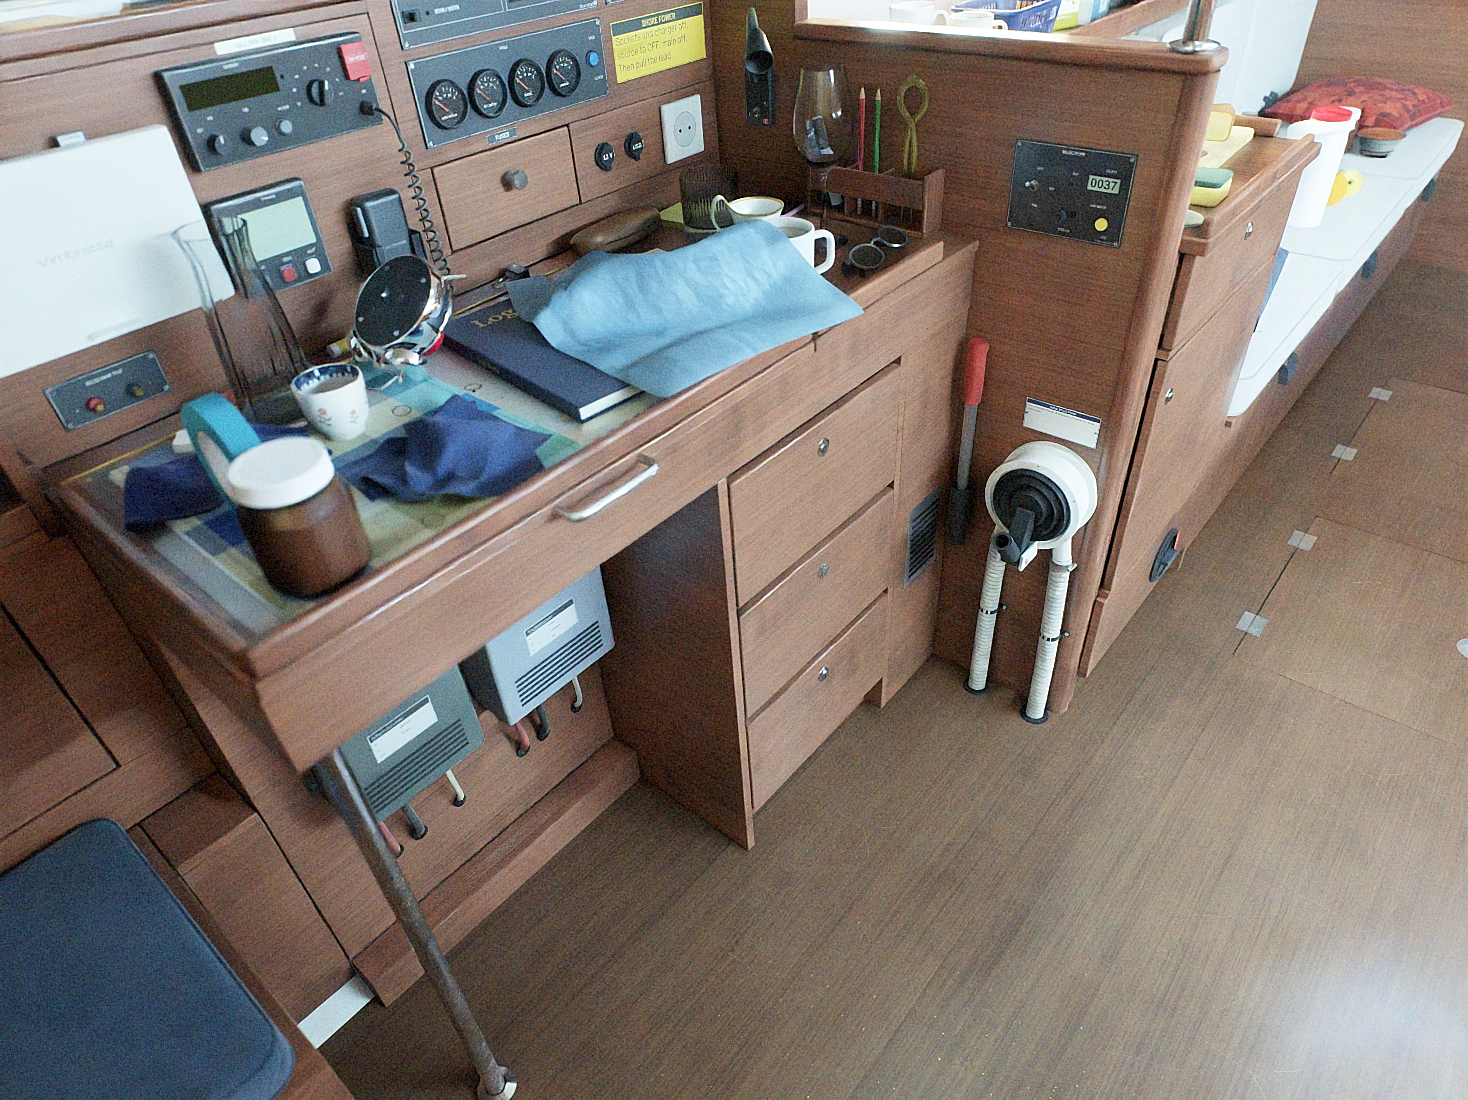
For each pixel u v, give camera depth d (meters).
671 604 1.257
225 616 0.753
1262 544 2.022
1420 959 1.297
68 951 0.899
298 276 1.063
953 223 1.326
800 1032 1.268
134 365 0.982
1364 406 2.439
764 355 1.022
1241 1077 1.192
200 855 1.061
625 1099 1.214
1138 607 1.775
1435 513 2.071
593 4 1.245
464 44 1.132
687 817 1.554
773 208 1.271
